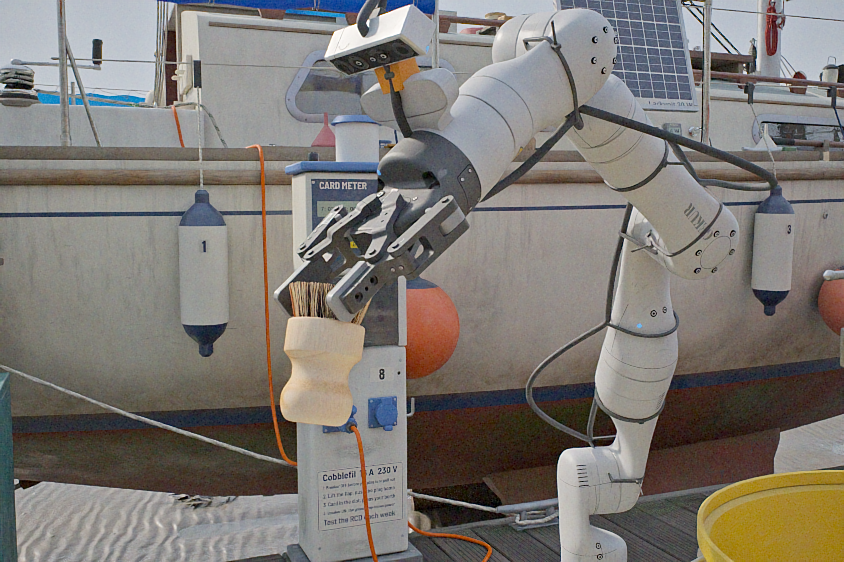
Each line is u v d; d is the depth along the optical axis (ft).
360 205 1.972
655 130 2.275
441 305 8.695
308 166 7.124
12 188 8.179
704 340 11.372
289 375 9.564
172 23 13.037
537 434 11.652
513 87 2.091
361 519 7.550
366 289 1.759
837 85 14.310
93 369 8.984
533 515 8.969
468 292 9.754
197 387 9.378
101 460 10.234
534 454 12.241
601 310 10.487
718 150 2.275
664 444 13.389
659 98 9.997
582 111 2.310
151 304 8.758
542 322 10.245
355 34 1.935
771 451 14.747
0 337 8.569
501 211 9.642
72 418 9.418
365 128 7.430
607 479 3.711
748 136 12.900
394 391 7.596
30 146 8.208
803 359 12.584
